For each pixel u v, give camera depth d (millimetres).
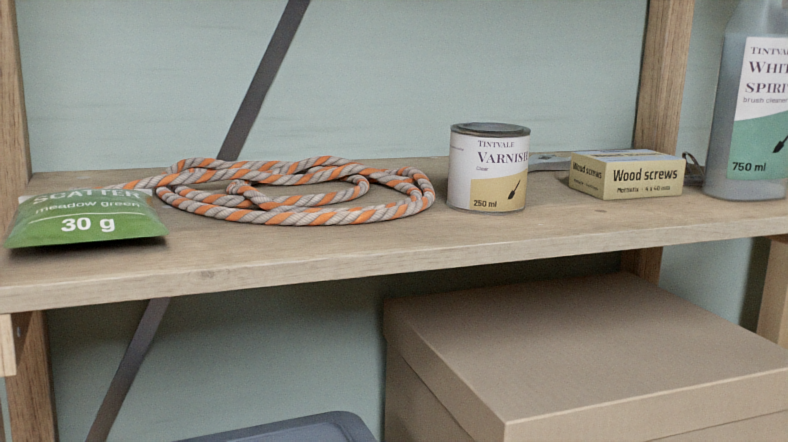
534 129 1022
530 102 1009
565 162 883
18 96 726
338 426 852
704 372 774
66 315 849
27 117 783
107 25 789
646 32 1051
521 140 656
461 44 949
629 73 1058
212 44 834
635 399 716
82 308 854
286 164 819
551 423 683
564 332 866
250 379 957
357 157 934
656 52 1019
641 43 1053
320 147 913
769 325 1173
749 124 723
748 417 786
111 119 814
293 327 961
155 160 843
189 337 911
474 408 722
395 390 950
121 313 872
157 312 874
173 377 917
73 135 804
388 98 930
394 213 633
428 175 834
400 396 933
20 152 739
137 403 908
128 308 874
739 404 775
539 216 665
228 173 715
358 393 1023
